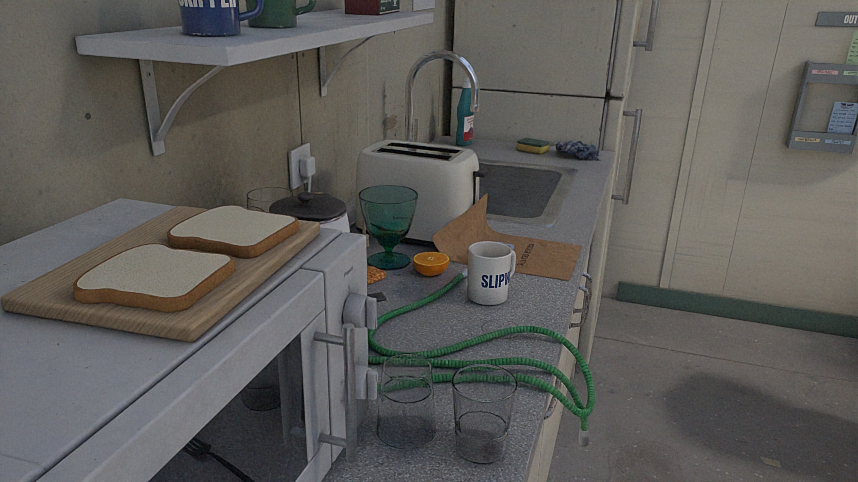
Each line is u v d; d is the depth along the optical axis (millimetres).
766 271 2972
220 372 532
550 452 1859
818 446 2273
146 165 1005
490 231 1523
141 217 822
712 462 2183
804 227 2857
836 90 2641
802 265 2915
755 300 3033
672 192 2975
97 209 845
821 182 2774
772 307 3009
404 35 1959
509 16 2238
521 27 2238
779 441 2290
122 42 826
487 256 1243
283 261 693
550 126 2326
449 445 849
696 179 2923
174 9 1018
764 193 2857
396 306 1194
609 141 2281
